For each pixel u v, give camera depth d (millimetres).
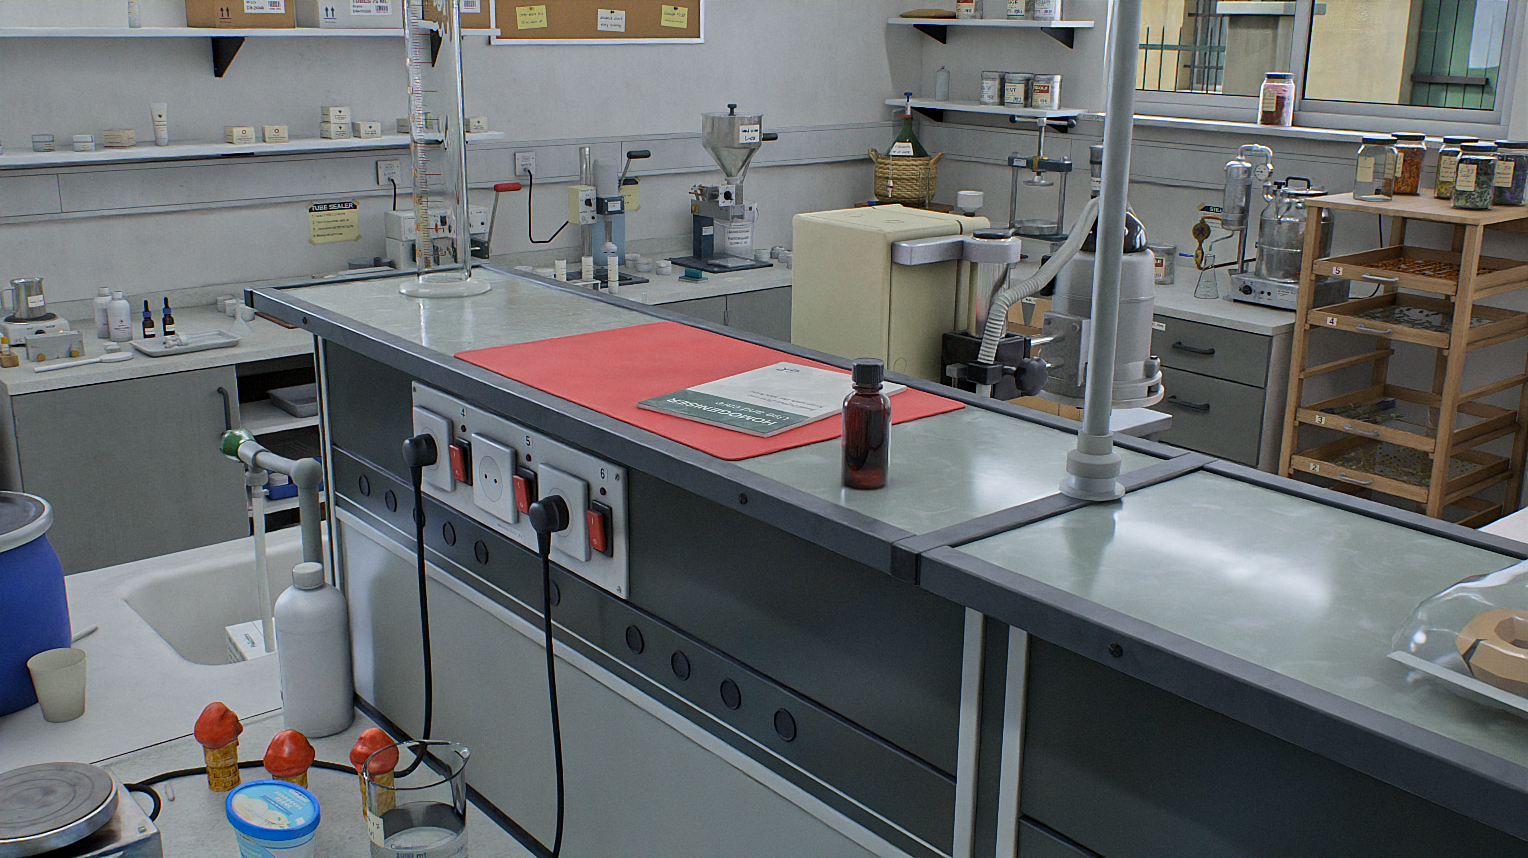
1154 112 5712
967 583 938
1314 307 4792
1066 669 1016
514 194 5379
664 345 1556
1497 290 4290
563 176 5448
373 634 1966
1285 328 4630
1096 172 5444
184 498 4084
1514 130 4645
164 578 2503
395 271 1955
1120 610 887
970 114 6380
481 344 1560
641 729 1473
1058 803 1043
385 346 1550
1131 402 1731
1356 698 777
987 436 1246
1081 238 1670
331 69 4843
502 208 5360
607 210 5069
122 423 3932
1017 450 1207
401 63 4993
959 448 1211
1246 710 790
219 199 4657
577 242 5597
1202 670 808
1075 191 6012
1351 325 4422
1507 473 4627
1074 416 3601
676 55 5702
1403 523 1039
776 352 1530
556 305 1767
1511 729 745
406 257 4844
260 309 1811
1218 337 4746
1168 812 968
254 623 2529
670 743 1435
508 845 1708
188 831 1729
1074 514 1055
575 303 1780
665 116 5731
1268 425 4709
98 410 3885
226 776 1813
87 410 3867
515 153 5283
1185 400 4883
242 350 4109
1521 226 4509
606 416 1278
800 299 1710
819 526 1043
